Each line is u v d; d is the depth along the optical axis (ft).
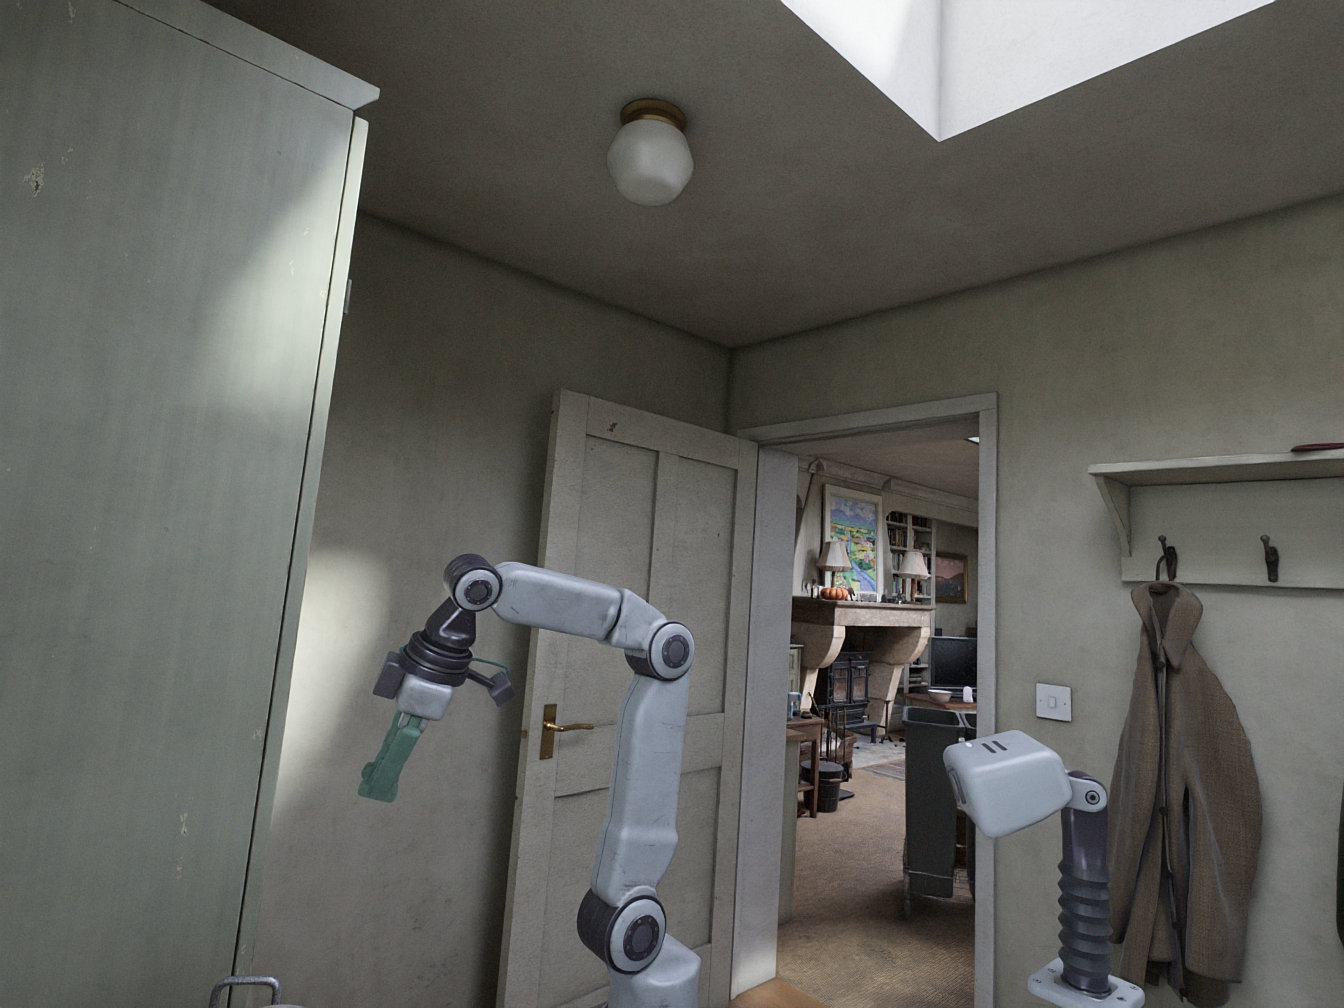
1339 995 4.825
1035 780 1.652
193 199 2.895
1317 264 5.464
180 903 2.730
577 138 5.346
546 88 4.818
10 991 2.409
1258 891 5.193
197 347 2.874
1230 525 5.559
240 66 3.038
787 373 9.119
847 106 4.804
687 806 8.153
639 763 2.685
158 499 2.760
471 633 2.414
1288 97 4.461
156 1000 2.665
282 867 5.921
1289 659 5.253
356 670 6.398
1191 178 5.349
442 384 7.094
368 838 6.381
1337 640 5.083
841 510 23.930
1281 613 5.323
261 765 2.956
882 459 22.465
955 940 10.439
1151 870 5.244
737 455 9.011
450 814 6.889
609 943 2.530
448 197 6.316
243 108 3.036
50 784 2.506
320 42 4.526
